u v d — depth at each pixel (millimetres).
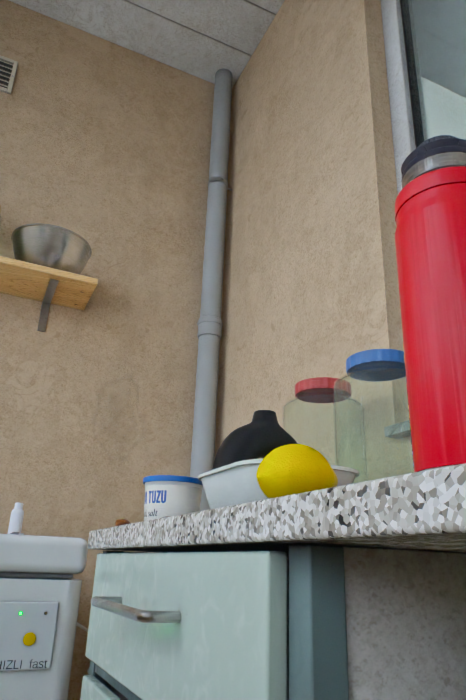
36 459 1617
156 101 2248
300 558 395
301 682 367
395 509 282
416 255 376
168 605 567
